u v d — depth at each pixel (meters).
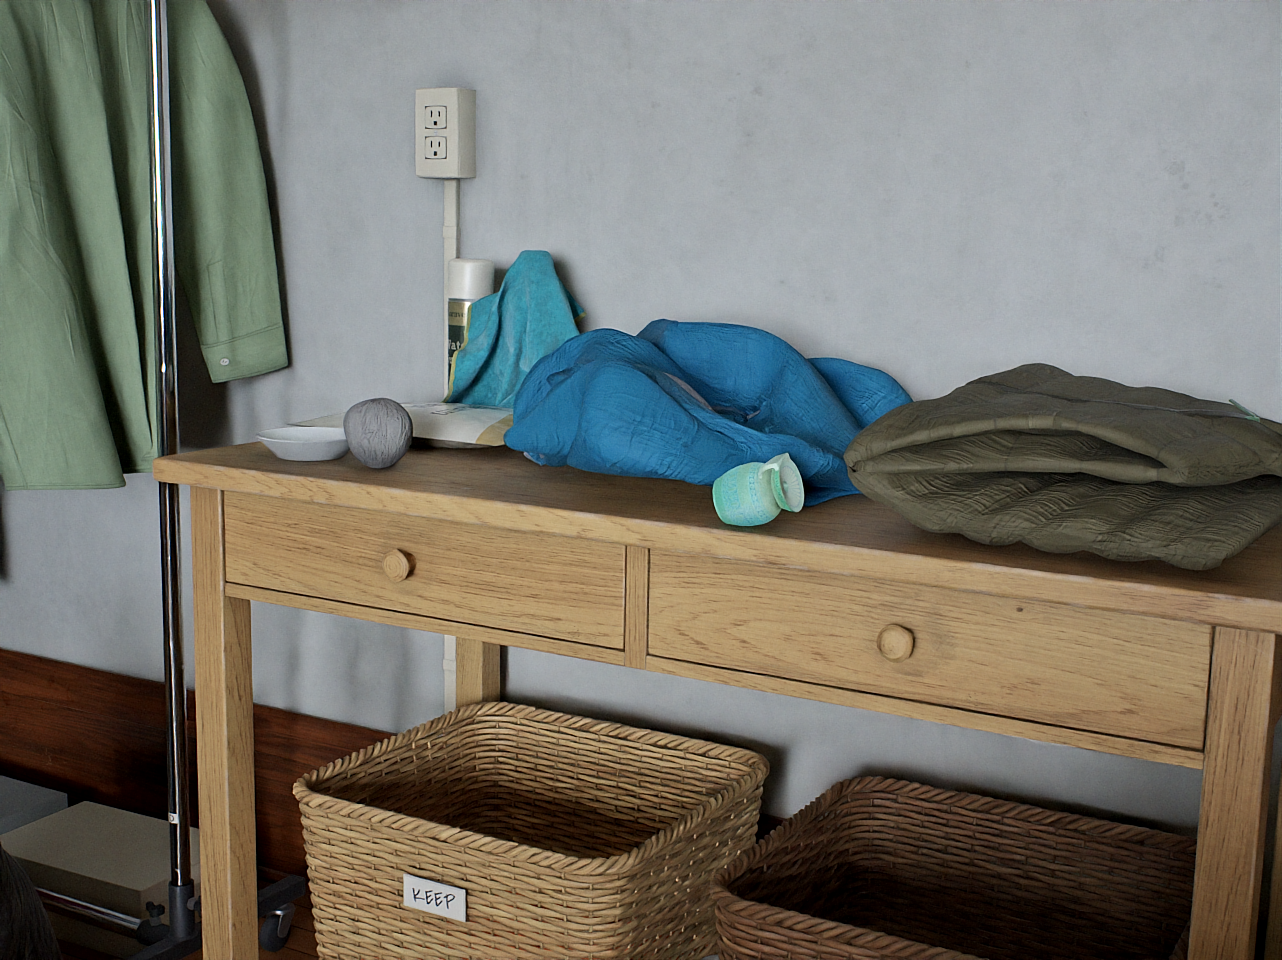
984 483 1.333
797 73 1.895
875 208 1.872
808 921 1.451
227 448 1.744
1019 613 1.275
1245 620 1.159
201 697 1.725
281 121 2.281
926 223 1.845
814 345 1.933
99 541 2.581
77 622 2.632
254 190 2.233
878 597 1.332
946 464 1.327
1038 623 1.269
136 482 2.522
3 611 2.718
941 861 1.797
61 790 2.679
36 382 1.912
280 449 1.653
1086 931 1.722
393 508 1.523
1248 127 1.664
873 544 1.313
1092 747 1.262
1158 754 1.237
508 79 2.089
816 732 2.004
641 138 2.007
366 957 1.749
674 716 2.101
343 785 1.842
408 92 2.169
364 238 2.239
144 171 2.040
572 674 2.170
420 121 2.116
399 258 2.214
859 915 1.833
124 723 2.582
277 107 2.281
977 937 1.779
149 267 2.055
